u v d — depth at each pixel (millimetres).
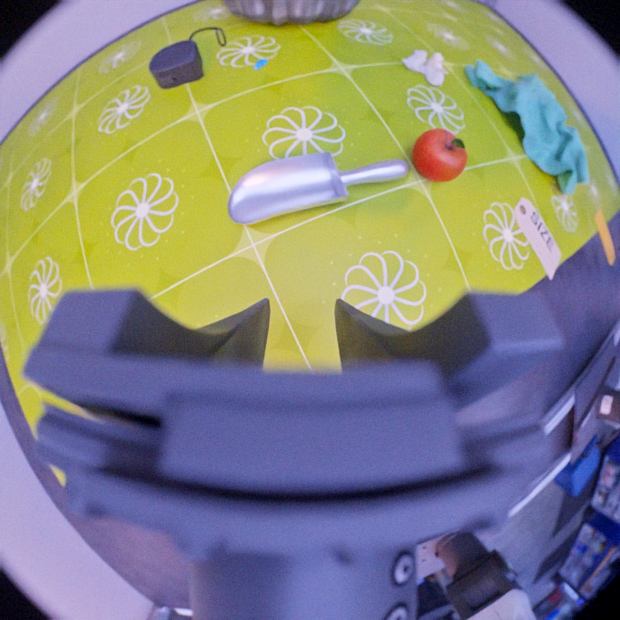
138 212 231
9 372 217
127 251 231
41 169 212
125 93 219
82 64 202
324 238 244
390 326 84
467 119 251
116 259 231
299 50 233
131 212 230
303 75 236
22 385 221
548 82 265
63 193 219
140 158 227
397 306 251
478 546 190
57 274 224
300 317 245
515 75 257
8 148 194
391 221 248
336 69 238
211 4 215
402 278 250
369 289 249
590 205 274
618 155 252
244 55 229
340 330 129
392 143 246
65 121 210
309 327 246
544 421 266
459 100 250
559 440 282
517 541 1334
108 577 213
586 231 273
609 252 281
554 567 1572
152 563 243
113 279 231
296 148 239
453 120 250
